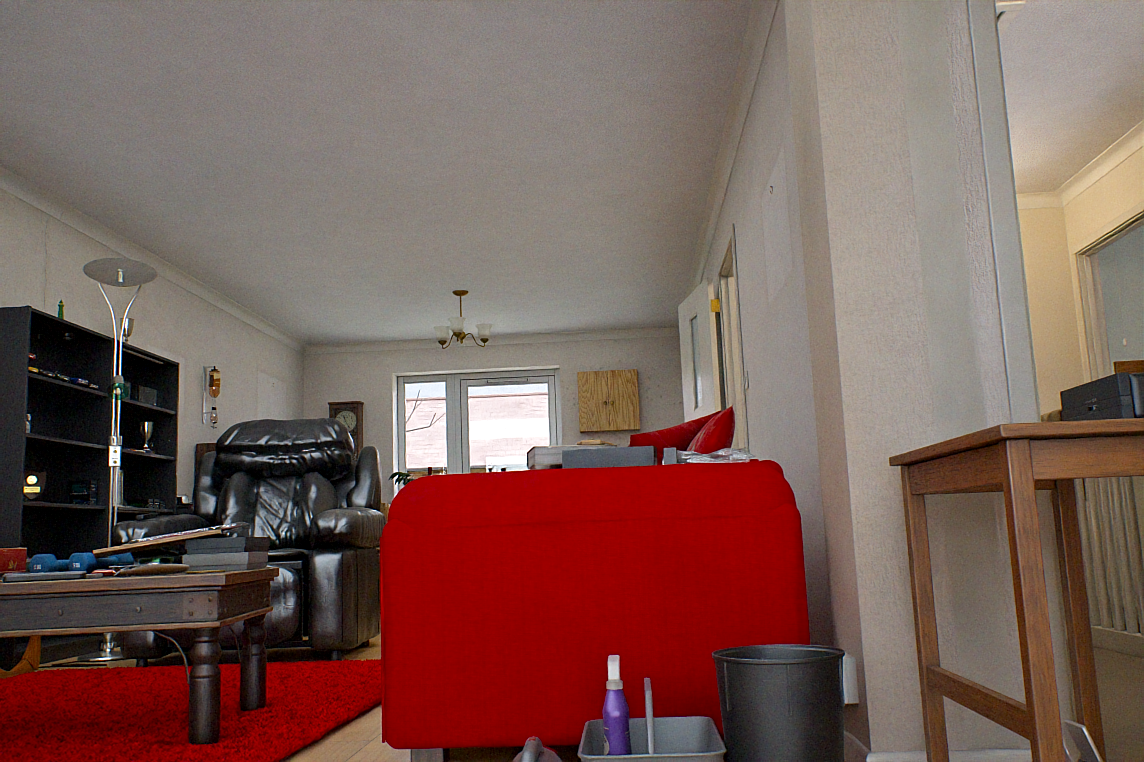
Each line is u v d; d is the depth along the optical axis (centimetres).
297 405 957.3
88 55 395.1
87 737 263.9
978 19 212.4
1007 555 197.3
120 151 490.1
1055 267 606.6
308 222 607.9
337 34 386.0
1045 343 600.2
